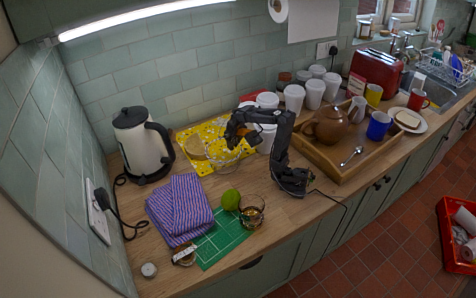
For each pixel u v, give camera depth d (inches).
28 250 8.27
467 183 68.09
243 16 33.41
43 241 9.86
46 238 10.27
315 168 31.63
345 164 31.31
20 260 7.40
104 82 29.41
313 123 33.29
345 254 56.83
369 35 51.37
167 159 30.44
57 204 12.70
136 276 22.04
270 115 25.71
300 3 25.62
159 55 31.14
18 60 12.41
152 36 29.15
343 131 31.82
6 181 8.16
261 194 29.11
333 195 28.21
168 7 18.27
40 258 8.93
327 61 47.42
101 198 20.33
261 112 25.96
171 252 24.05
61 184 14.49
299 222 25.92
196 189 28.93
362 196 38.34
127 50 28.57
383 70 40.09
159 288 21.17
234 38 34.99
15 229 7.95
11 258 6.90
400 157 31.99
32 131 12.43
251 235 25.17
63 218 12.77
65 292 9.60
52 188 12.83
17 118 10.82
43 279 8.37
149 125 27.16
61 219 12.44
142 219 27.17
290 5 25.19
